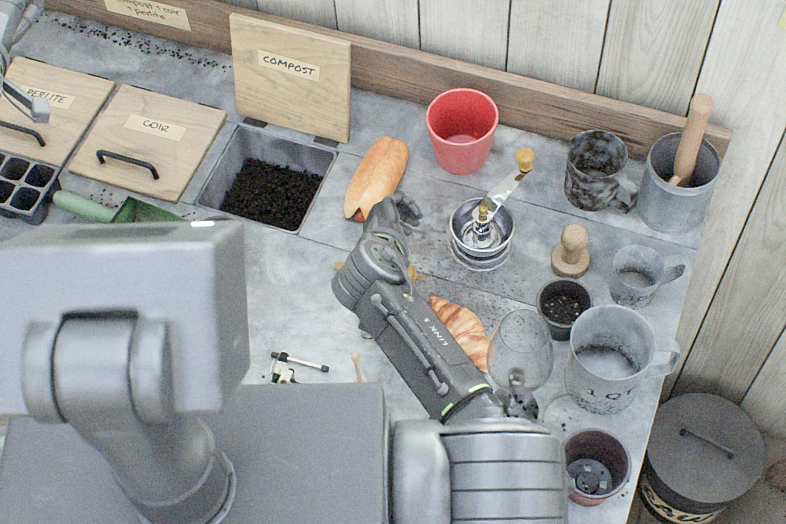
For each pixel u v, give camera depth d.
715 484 1.955
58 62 1.748
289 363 1.435
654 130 1.520
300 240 1.539
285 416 0.717
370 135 1.635
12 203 1.543
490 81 1.562
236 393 0.727
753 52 1.381
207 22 1.689
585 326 1.357
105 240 0.536
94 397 0.511
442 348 1.132
